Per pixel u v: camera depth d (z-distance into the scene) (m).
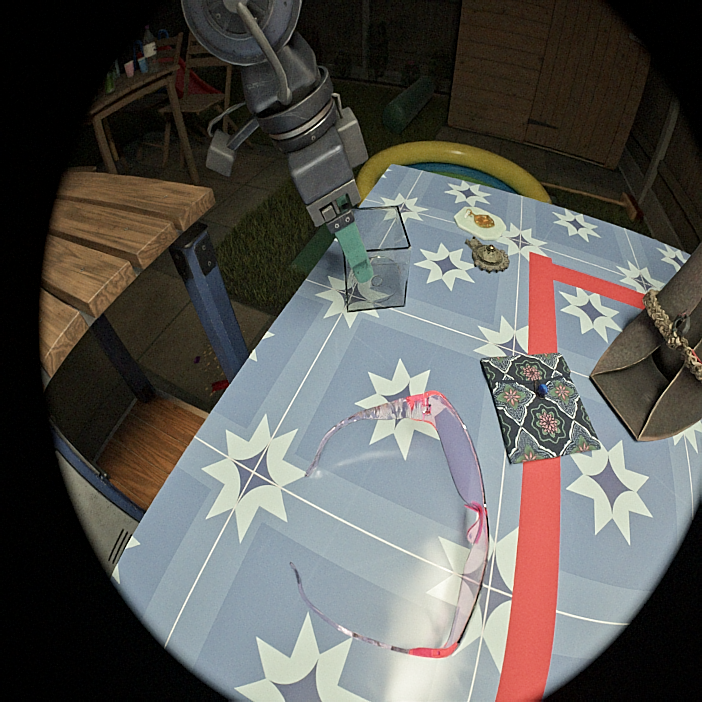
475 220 0.507
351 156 0.281
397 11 3.705
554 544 0.230
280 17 0.176
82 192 0.406
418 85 3.275
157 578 0.200
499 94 2.835
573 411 0.295
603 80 2.418
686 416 0.285
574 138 2.798
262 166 2.417
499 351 0.350
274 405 0.298
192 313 1.418
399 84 4.156
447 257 0.455
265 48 0.175
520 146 2.961
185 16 0.163
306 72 0.209
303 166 0.234
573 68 2.468
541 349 0.354
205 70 4.780
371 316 0.376
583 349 0.357
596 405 0.310
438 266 0.441
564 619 0.197
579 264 0.462
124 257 0.321
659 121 2.194
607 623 0.190
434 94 3.809
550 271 0.446
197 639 0.180
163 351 1.275
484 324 0.375
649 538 0.227
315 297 0.392
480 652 0.187
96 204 0.395
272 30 0.179
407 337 0.358
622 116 2.513
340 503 0.247
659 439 0.285
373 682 0.176
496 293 0.411
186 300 1.469
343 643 0.189
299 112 0.224
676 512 0.238
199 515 0.232
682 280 0.298
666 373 0.321
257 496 0.246
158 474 0.811
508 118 2.930
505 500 0.252
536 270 0.446
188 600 0.195
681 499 0.245
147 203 0.375
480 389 0.319
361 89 3.993
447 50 3.653
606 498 0.252
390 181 0.598
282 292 1.530
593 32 2.229
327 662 0.182
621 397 0.312
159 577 0.201
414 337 0.358
